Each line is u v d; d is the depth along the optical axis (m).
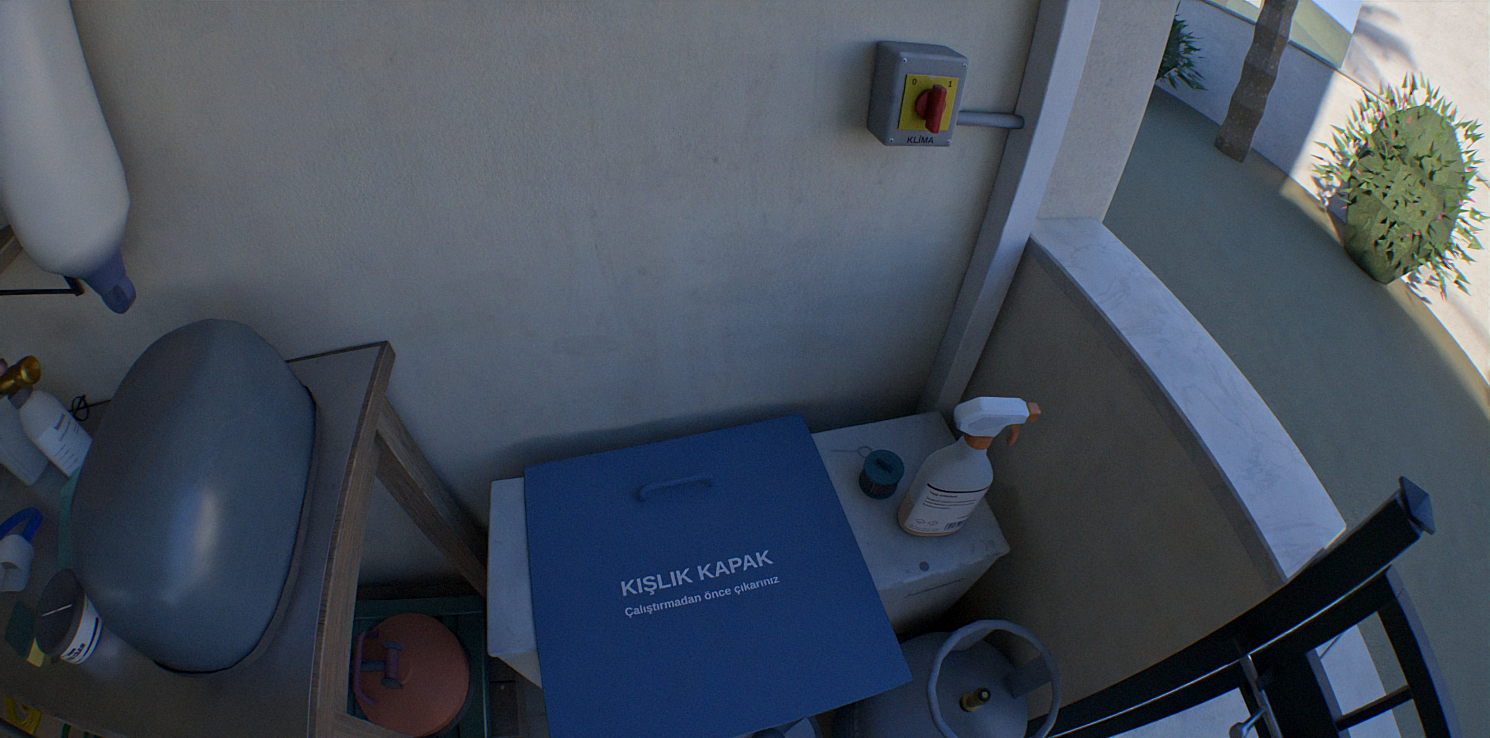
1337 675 0.886
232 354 0.422
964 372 0.897
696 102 0.539
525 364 0.754
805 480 0.811
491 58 0.455
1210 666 0.455
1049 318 0.699
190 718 0.299
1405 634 0.207
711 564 0.719
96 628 0.316
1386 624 0.233
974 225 0.731
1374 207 2.426
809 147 0.603
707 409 0.906
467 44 0.438
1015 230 0.685
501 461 0.899
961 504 0.676
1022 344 0.771
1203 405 0.485
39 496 0.415
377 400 0.607
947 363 0.890
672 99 0.531
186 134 0.385
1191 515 0.469
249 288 0.546
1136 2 0.490
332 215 0.521
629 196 0.605
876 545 0.741
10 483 0.413
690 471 0.820
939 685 0.728
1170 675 0.521
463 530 0.906
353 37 0.394
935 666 0.642
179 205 0.435
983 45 0.532
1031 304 0.735
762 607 0.677
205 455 0.347
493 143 0.520
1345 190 2.641
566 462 0.826
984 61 0.547
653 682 0.607
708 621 0.664
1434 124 1.647
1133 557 0.562
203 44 0.330
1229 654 0.403
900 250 0.741
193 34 0.317
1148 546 0.536
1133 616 0.555
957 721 0.678
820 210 0.670
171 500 0.303
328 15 0.369
